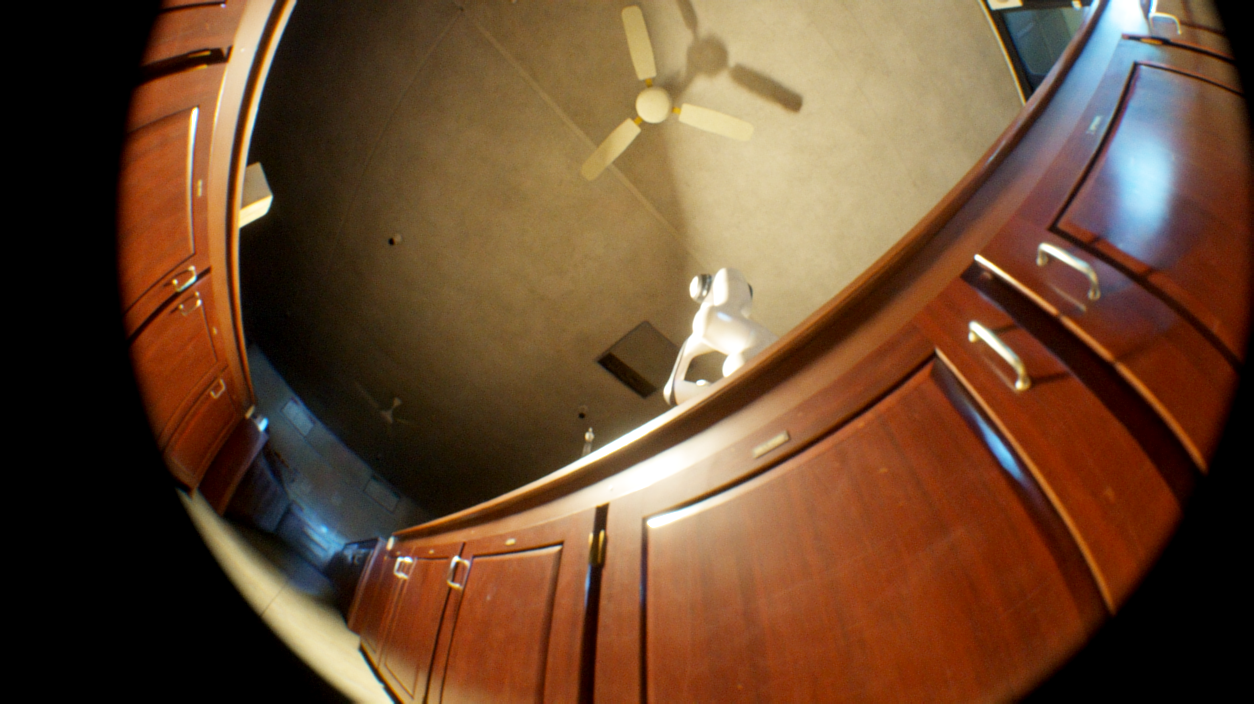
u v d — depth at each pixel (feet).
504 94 7.429
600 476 1.771
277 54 5.626
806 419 1.184
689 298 9.491
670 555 1.014
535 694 0.456
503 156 7.943
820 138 7.370
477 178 8.080
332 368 10.458
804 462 1.034
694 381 10.551
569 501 1.734
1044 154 1.066
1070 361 0.575
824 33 6.318
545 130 7.806
